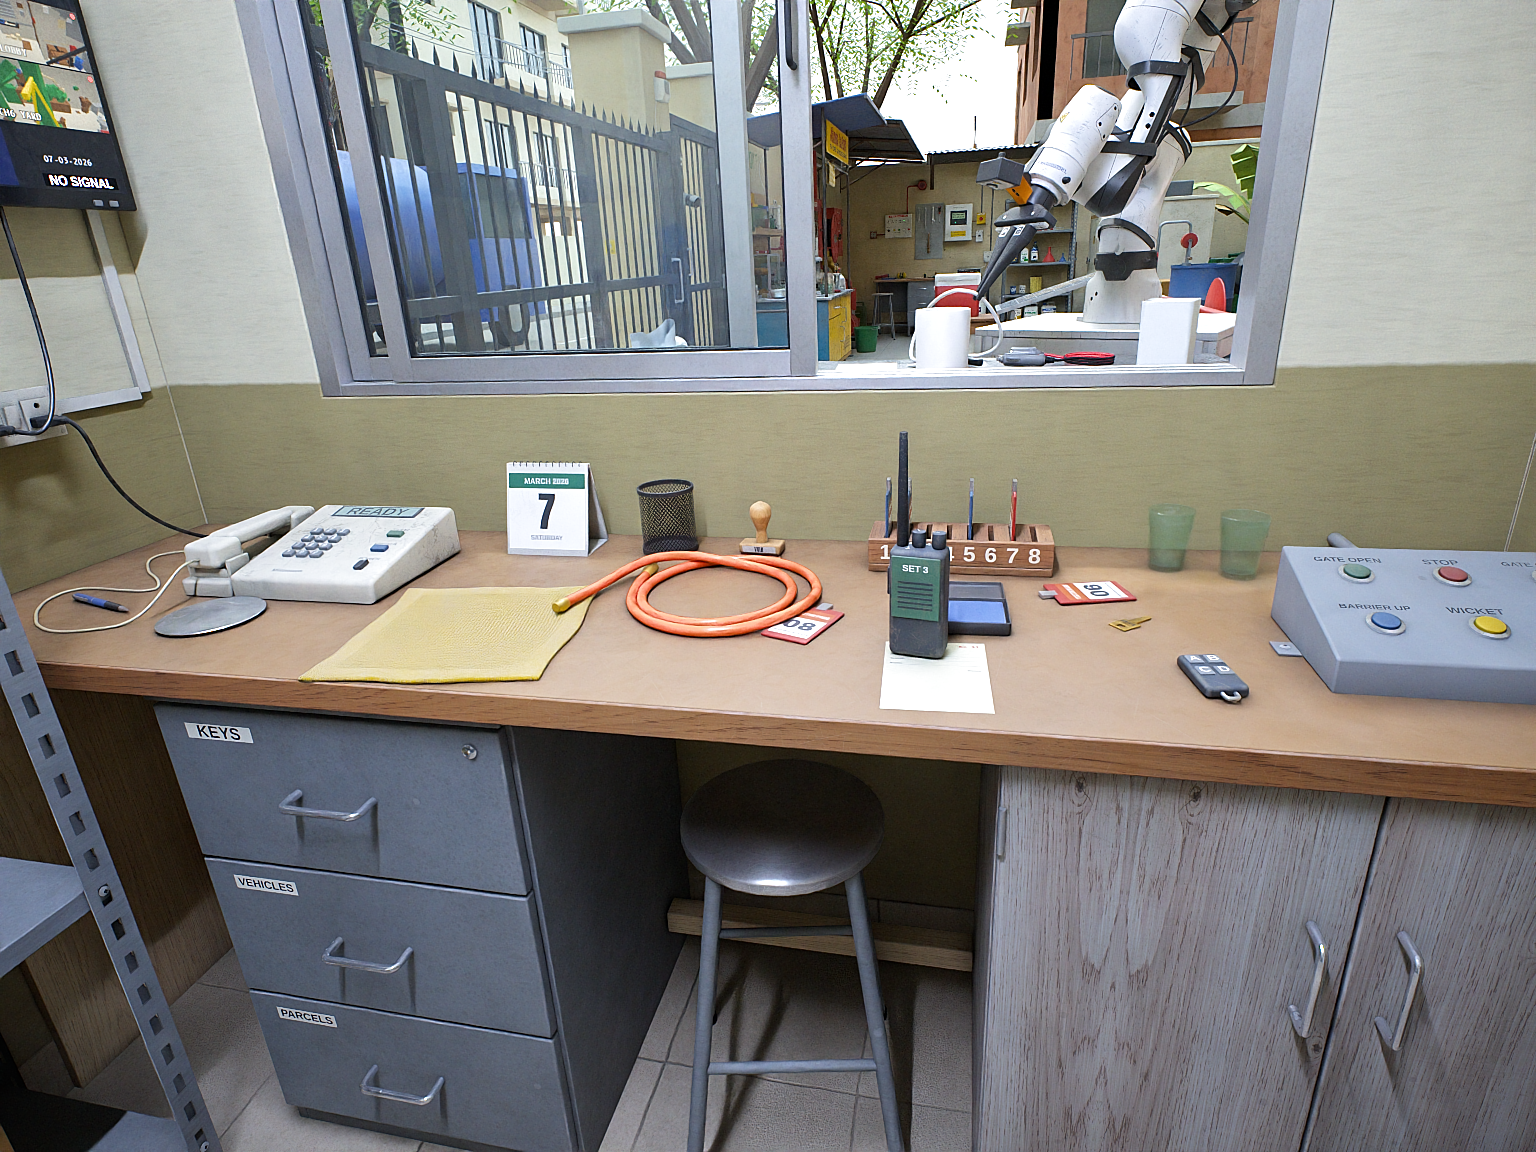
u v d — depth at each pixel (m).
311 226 1.305
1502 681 0.756
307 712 0.948
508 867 0.968
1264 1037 0.825
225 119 1.258
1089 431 1.148
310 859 1.035
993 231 11.698
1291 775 0.710
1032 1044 0.890
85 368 1.311
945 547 0.859
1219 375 1.092
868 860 1.012
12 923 0.926
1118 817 0.777
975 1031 1.186
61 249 1.271
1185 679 0.829
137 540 1.404
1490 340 1.014
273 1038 1.179
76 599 1.173
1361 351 1.047
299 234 1.299
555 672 0.905
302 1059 1.181
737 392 1.237
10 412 1.169
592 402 1.289
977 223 11.638
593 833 1.140
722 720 0.813
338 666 0.932
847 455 1.232
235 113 1.252
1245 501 1.136
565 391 1.294
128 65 1.262
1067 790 0.778
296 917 1.078
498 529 1.402
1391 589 0.849
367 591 1.105
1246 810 0.747
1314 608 0.839
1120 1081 0.882
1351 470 1.095
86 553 1.323
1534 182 0.953
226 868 1.075
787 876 0.973
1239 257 9.557
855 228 12.066
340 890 1.043
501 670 0.904
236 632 1.047
